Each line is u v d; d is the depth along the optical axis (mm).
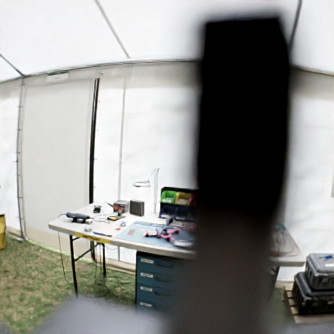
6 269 2010
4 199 2861
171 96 2182
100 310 189
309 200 1947
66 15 1682
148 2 1535
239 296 62
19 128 2675
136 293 1652
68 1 1522
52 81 2485
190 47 67
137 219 1987
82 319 172
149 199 2314
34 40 2006
